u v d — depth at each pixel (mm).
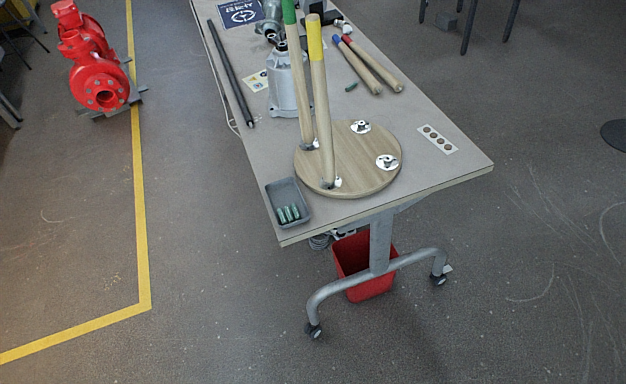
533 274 1511
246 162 2127
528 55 2496
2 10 3470
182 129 2394
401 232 1710
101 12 3817
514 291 1475
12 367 1503
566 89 2228
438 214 1751
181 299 1615
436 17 2970
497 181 1838
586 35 2573
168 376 1412
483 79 2381
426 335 1404
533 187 1791
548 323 1384
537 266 1532
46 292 1714
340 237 1682
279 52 1079
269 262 1685
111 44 3310
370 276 1258
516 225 1667
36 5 4091
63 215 2019
